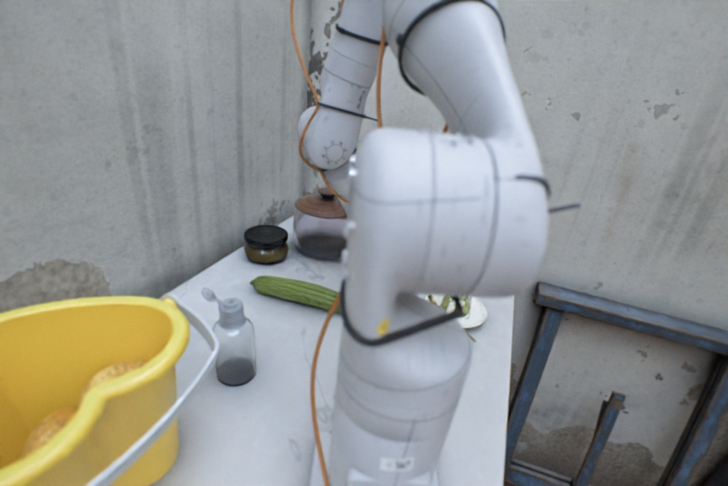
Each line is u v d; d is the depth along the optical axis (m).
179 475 0.353
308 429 0.419
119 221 0.527
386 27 0.293
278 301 0.628
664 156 0.722
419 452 0.255
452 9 0.246
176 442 0.358
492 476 0.392
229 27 0.625
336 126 0.505
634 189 0.764
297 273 0.713
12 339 0.301
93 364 0.346
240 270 0.699
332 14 0.828
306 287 0.609
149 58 0.503
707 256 0.763
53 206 0.435
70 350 0.332
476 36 0.238
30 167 0.400
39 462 0.198
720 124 0.670
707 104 0.665
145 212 0.566
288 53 0.805
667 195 0.746
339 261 0.773
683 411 0.915
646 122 0.710
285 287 0.613
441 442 0.270
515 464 0.989
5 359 0.302
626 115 0.717
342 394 0.259
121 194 0.519
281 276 0.697
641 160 0.739
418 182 0.175
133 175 0.529
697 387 0.879
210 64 0.609
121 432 0.285
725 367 0.784
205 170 0.666
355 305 0.207
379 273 0.184
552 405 1.041
